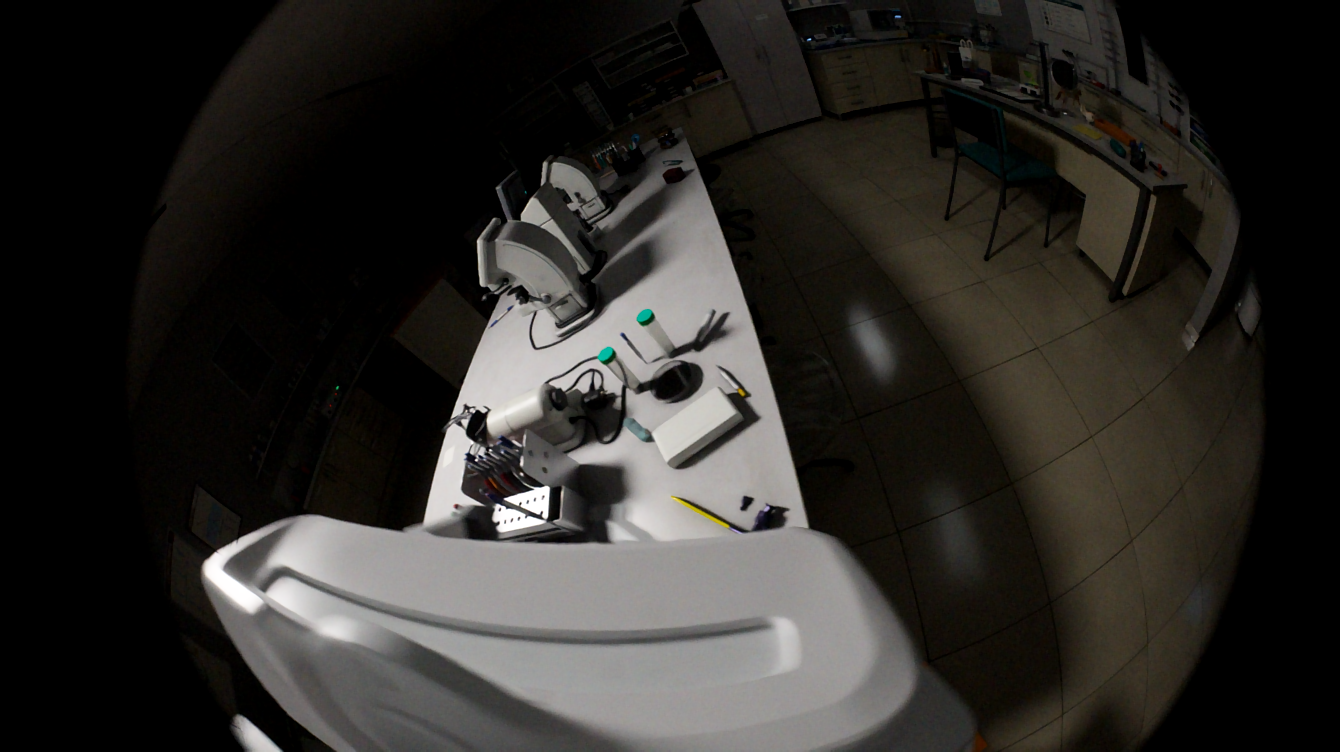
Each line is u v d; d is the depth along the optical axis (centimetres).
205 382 82.3
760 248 210.9
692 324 75.6
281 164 110.4
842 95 273.3
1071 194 121.7
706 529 49.4
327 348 239.6
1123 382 72.1
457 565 7.3
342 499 189.5
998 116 77.0
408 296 259.4
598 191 139.2
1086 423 78.0
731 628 6.1
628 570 7.9
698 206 109.5
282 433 170.5
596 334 89.2
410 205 358.0
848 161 239.0
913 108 272.4
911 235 166.2
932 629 75.7
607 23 236.3
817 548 8.5
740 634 6.0
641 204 132.7
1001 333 114.7
